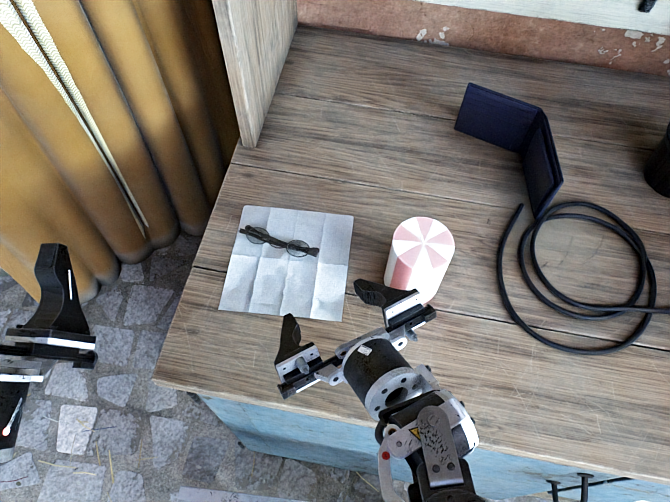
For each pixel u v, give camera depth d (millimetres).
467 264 673
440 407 400
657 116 814
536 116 702
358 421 576
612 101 828
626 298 654
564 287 659
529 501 1238
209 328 620
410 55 870
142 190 891
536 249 687
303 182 732
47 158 760
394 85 834
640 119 810
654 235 702
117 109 734
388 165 751
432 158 760
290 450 1030
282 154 757
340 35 892
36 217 813
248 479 1246
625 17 777
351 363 471
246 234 680
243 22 611
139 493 1224
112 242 968
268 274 656
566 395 590
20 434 1284
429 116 804
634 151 776
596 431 571
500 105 714
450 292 652
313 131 781
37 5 576
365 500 1229
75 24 613
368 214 708
